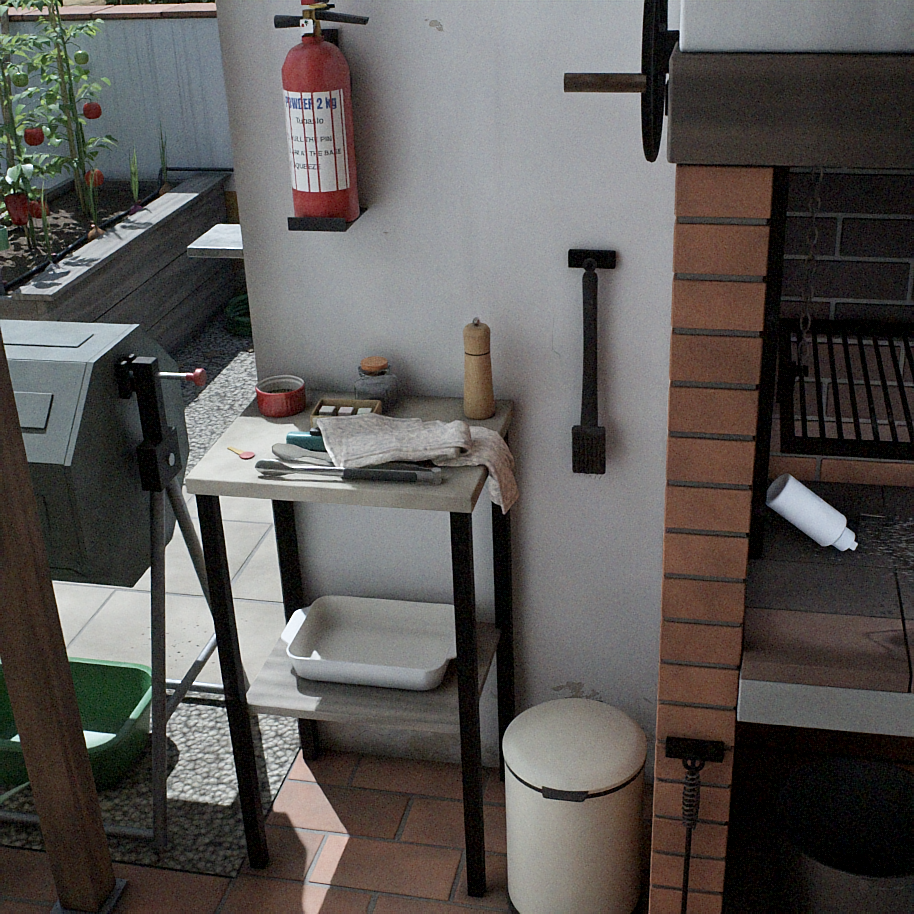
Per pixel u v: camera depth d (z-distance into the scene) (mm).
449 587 2570
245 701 2348
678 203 1498
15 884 2484
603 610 2520
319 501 2089
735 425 1604
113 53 5207
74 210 5148
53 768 2244
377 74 2152
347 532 2563
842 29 1379
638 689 2585
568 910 2265
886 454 1638
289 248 2322
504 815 2615
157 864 2520
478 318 2227
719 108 1427
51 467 2223
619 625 2528
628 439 2350
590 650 2567
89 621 3321
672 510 1674
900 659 1718
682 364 1583
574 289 2246
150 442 2407
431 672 2325
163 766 2515
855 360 2082
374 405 2295
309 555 2606
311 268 2330
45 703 2180
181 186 5142
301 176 2125
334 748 2816
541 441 2388
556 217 2196
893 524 2045
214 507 2154
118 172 5433
